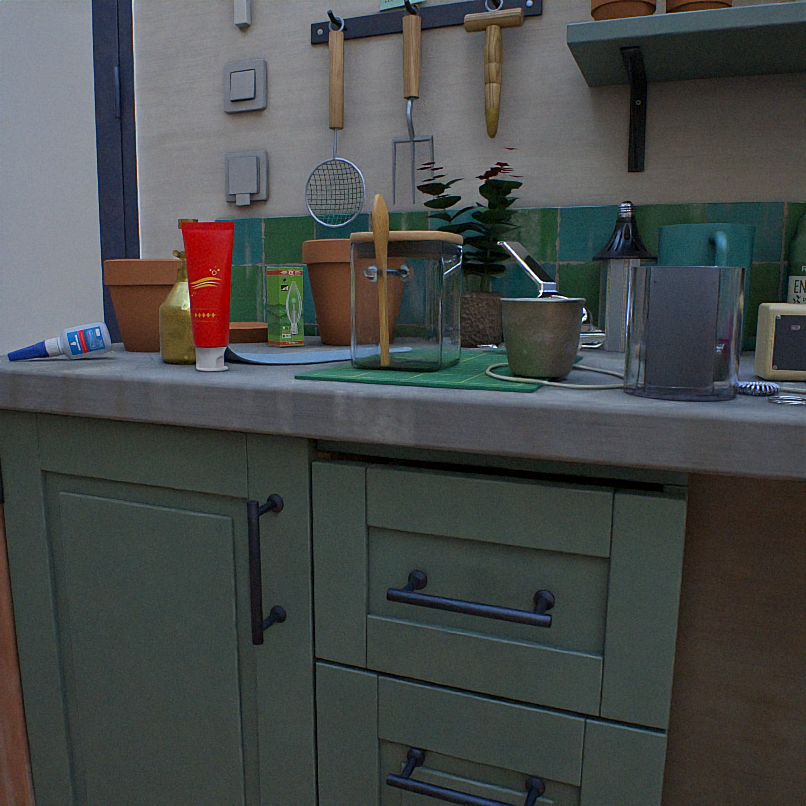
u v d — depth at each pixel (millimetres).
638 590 553
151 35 1266
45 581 799
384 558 640
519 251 835
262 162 1208
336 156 1167
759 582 1018
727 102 947
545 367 635
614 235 947
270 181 1218
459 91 1078
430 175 1114
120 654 774
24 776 860
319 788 696
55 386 714
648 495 544
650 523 543
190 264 703
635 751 572
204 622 723
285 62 1177
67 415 750
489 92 1016
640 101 982
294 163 1197
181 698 750
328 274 992
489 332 986
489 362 776
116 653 776
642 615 555
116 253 1375
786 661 1019
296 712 693
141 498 736
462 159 1091
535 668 594
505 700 613
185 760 762
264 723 710
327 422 604
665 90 973
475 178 1088
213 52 1224
